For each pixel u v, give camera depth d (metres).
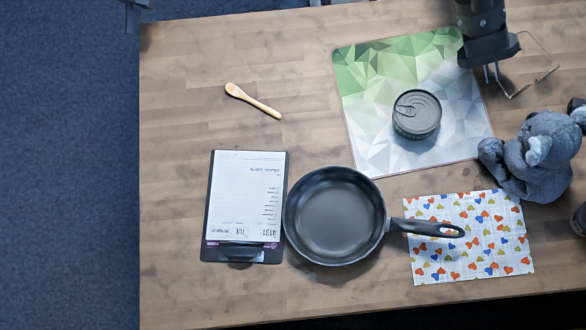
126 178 1.834
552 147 0.814
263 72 1.041
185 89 1.032
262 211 0.960
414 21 1.069
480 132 1.000
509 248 0.941
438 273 0.930
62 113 1.903
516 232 0.948
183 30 1.068
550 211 0.960
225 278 0.932
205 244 0.945
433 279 0.927
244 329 1.694
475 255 0.938
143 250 0.947
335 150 0.995
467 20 0.882
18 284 1.738
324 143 0.999
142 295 0.925
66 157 1.857
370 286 0.926
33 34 1.992
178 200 0.971
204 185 0.979
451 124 1.005
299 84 1.033
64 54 1.968
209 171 0.983
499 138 0.999
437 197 0.967
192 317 0.914
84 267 1.752
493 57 0.948
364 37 1.060
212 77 1.039
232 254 0.930
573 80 1.030
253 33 1.065
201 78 1.038
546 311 1.701
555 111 1.013
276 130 1.007
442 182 0.977
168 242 0.950
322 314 0.914
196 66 1.046
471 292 0.922
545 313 1.699
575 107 0.972
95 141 1.873
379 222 0.934
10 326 1.702
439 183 0.976
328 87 1.031
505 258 0.936
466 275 0.928
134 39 1.982
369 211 0.957
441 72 1.034
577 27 1.062
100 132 1.882
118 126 1.887
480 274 0.929
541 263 0.935
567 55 1.045
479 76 1.034
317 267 0.936
